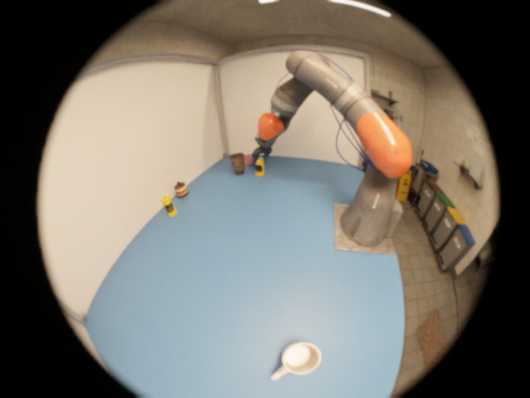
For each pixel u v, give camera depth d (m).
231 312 0.360
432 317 0.439
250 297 0.402
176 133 0.797
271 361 0.234
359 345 0.225
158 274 0.443
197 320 0.326
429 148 1.440
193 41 0.910
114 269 0.408
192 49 0.998
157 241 0.582
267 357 0.245
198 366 0.197
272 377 0.164
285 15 0.721
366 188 0.460
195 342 0.264
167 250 0.543
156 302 0.347
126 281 0.380
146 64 0.330
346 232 0.553
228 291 0.418
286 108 0.534
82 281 0.188
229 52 1.682
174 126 0.760
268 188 0.885
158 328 0.269
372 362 0.159
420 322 0.505
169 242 0.580
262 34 1.343
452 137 0.710
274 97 0.518
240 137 1.305
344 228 0.566
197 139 1.012
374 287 0.366
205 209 0.762
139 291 0.363
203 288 0.421
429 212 1.304
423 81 0.837
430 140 1.355
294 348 0.259
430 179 1.526
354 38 0.972
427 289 0.739
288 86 0.465
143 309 0.308
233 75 0.923
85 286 0.197
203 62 0.722
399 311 0.261
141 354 0.155
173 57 0.446
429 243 1.186
